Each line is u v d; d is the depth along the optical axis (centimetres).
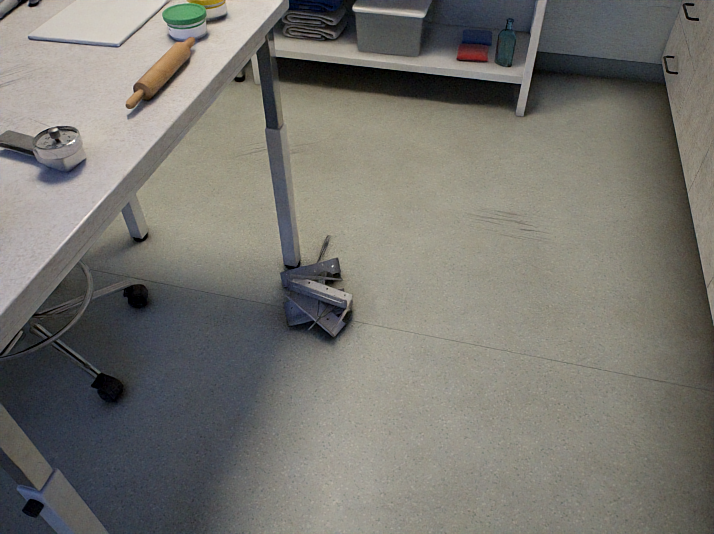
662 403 139.3
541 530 119.1
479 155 211.1
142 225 178.7
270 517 121.5
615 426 135.2
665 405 138.9
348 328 156.2
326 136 220.8
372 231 183.1
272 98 133.9
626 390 141.9
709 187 161.2
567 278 168.1
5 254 67.9
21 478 75.9
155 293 165.8
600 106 233.6
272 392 142.6
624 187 197.2
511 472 127.8
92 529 91.0
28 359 150.3
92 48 105.0
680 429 134.5
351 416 137.8
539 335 153.9
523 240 179.5
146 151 82.3
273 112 136.5
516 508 122.3
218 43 105.9
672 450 130.9
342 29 245.2
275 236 182.0
